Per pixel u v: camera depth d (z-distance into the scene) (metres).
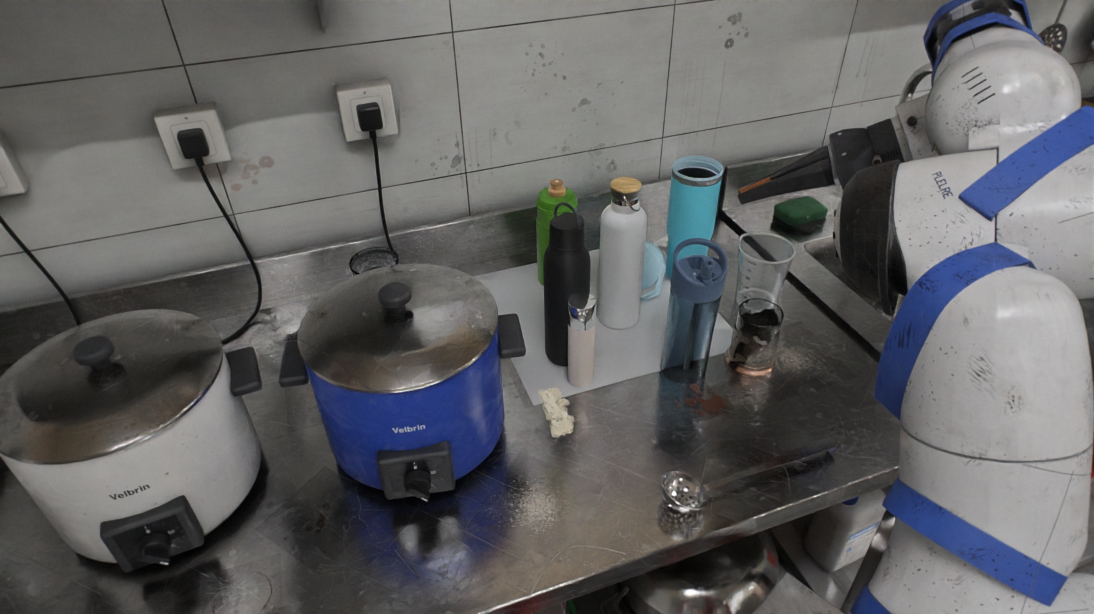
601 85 1.275
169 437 0.777
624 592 1.321
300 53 1.068
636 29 1.236
